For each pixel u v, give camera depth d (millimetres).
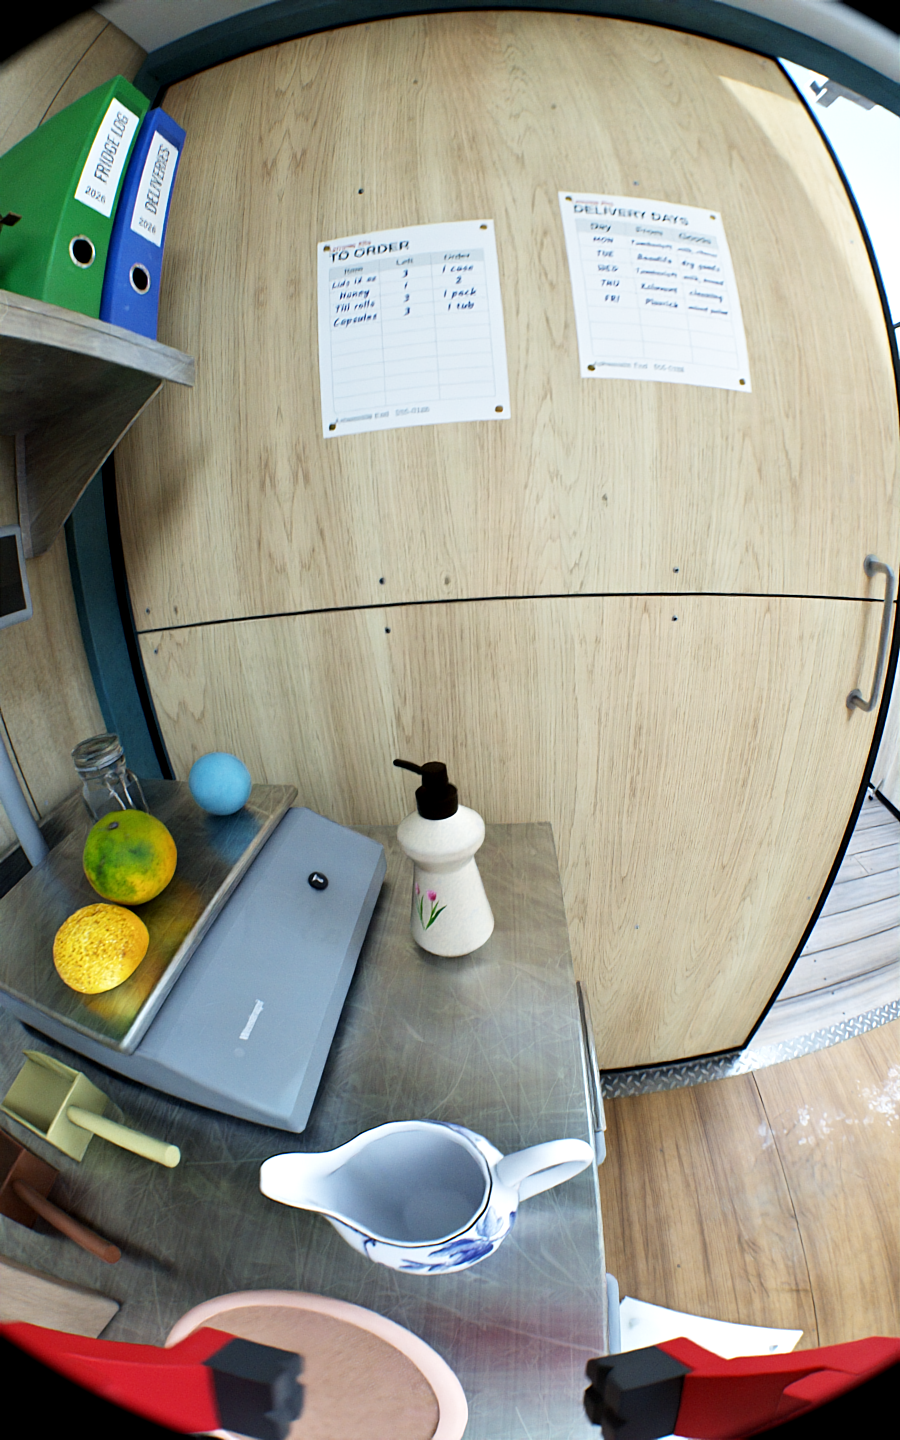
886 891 1312
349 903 395
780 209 336
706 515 519
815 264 366
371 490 530
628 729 621
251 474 525
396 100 303
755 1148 661
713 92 240
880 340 393
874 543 506
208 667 617
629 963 785
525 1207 178
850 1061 782
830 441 465
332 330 457
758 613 556
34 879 310
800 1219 433
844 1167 508
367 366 475
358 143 341
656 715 612
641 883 713
